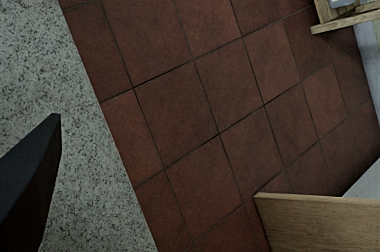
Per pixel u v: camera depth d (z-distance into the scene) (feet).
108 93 4.994
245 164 6.325
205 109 5.904
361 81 8.470
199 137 5.808
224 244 5.976
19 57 1.345
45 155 0.247
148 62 5.366
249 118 6.434
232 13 6.341
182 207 5.562
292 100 7.094
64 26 1.443
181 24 5.730
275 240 6.377
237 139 6.252
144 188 5.222
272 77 6.815
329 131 7.696
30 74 1.363
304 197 5.806
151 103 5.358
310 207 5.714
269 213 6.248
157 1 5.507
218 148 6.011
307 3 7.510
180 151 5.595
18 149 0.242
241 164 6.273
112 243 1.506
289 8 7.188
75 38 4.779
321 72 7.649
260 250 6.415
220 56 6.139
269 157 6.660
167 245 5.382
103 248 1.483
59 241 1.389
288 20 7.152
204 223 5.775
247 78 6.458
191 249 5.613
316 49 7.596
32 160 0.237
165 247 5.361
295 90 7.159
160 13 5.525
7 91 1.316
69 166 1.425
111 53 5.049
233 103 6.245
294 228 6.041
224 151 6.079
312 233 5.861
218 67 6.102
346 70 8.158
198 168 5.766
